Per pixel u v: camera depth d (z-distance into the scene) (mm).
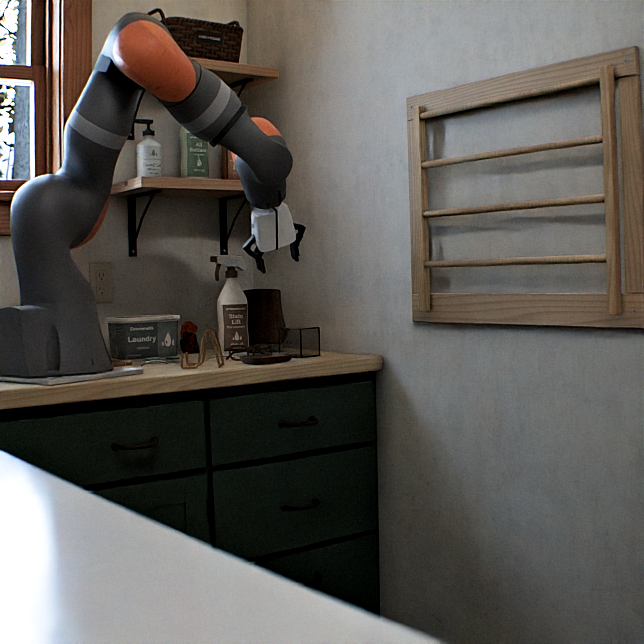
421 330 2295
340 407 2346
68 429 1901
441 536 2272
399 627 340
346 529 2368
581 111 1863
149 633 336
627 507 1822
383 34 2345
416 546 2348
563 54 1889
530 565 2039
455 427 2216
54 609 361
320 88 2572
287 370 2226
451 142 2174
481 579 2165
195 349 2637
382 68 2357
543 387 1990
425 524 2317
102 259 2592
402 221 2330
